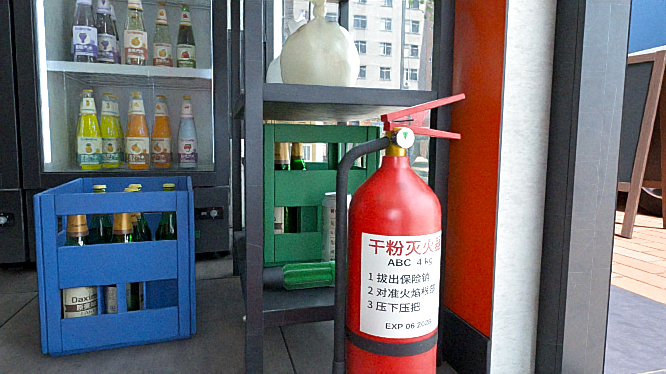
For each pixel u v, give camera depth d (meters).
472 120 0.727
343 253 0.582
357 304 0.576
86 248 0.806
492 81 0.673
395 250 0.543
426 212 0.550
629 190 1.934
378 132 0.964
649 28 2.636
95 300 0.850
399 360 0.557
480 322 0.712
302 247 0.944
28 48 1.244
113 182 1.123
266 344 0.875
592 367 0.692
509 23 0.643
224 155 1.420
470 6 0.729
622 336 0.934
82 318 0.816
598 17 0.617
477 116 0.713
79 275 0.807
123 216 0.858
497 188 0.665
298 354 0.836
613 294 1.194
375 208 0.549
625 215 1.928
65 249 0.795
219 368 0.781
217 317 1.004
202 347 0.859
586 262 0.653
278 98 0.673
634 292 1.217
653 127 2.063
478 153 0.712
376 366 0.563
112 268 0.825
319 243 0.953
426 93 0.740
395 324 0.552
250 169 0.669
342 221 0.577
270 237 0.920
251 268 0.684
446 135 0.602
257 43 0.654
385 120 0.583
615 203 0.673
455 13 0.775
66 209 0.789
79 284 0.808
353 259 0.579
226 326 0.957
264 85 0.665
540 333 0.702
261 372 0.705
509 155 0.665
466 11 0.741
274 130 0.904
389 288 0.548
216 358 0.817
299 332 0.932
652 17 2.649
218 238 1.452
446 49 0.739
